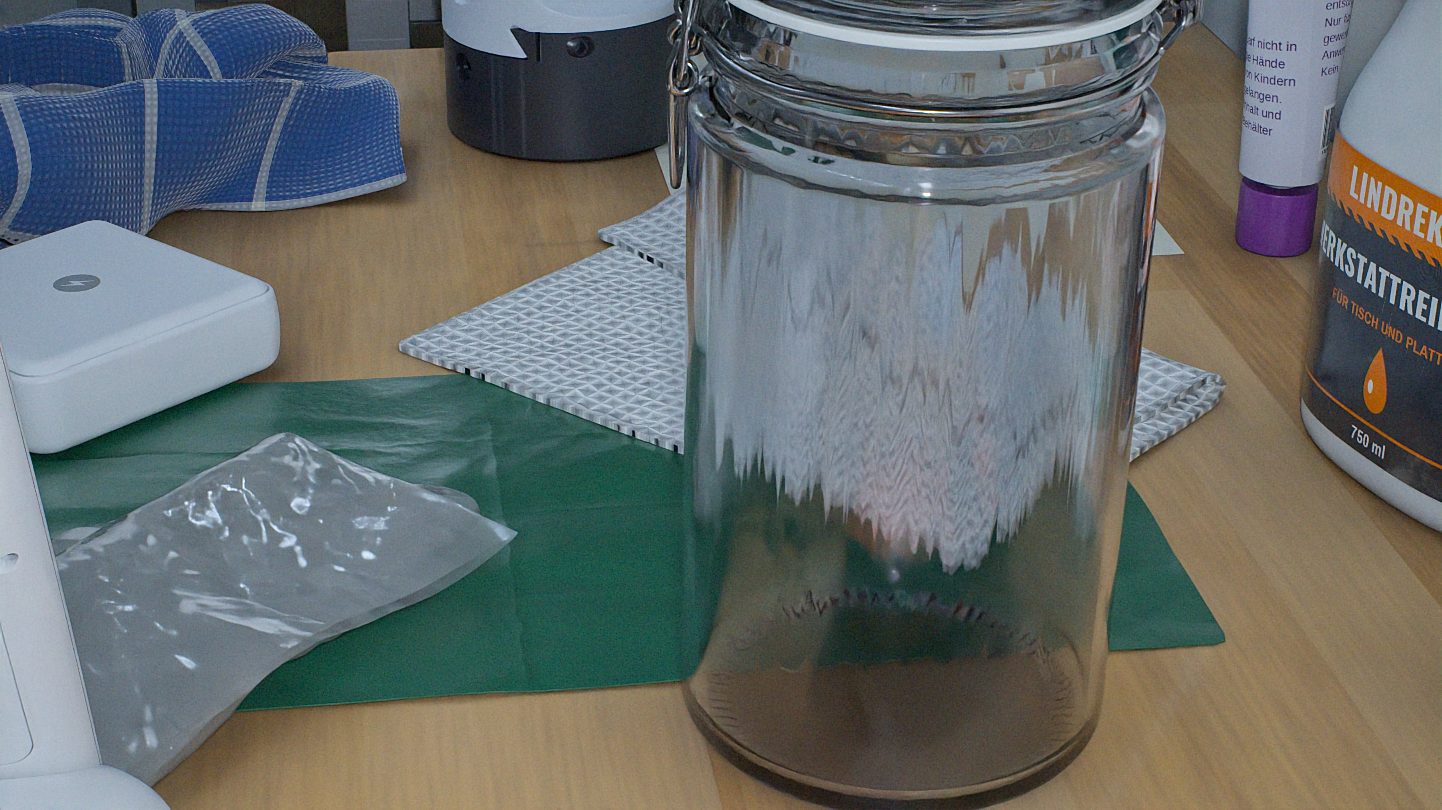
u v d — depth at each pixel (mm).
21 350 717
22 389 707
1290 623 649
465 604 651
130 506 694
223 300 756
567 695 614
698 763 588
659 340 800
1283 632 645
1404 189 672
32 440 714
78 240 799
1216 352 803
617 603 653
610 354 789
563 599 654
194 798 572
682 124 551
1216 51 1093
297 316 821
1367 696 617
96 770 513
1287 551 684
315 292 839
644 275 849
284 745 593
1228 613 654
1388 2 977
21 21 3457
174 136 876
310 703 606
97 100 851
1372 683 623
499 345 796
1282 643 640
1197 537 691
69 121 834
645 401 757
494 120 953
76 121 837
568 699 612
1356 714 610
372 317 821
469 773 583
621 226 885
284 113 913
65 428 715
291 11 3308
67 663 495
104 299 753
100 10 1019
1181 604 655
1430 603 659
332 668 620
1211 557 681
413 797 574
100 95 853
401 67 1059
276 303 771
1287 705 613
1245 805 575
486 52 944
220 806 570
